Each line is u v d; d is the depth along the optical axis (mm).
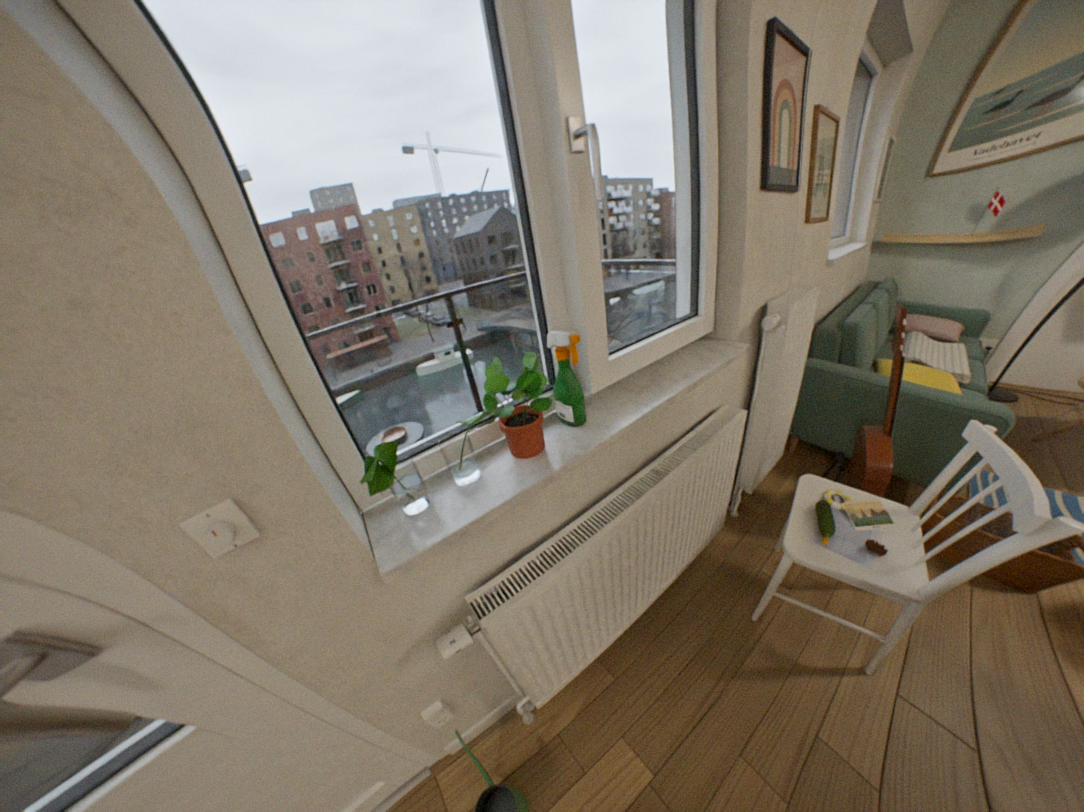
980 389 1354
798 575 1192
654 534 903
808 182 1080
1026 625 862
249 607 398
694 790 711
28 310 217
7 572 255
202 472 324
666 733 844
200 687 385
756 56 672
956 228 1839
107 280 233
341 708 559
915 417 1174
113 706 334
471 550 636
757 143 790
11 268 209
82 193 214
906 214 2018
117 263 233
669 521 935
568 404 725
